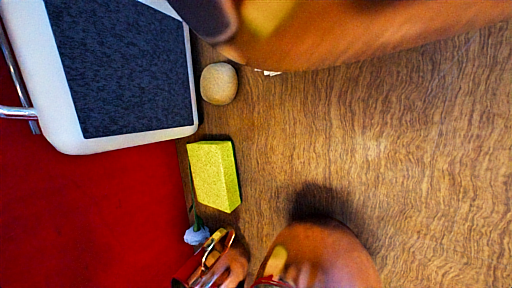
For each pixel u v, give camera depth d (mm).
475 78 92
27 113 127
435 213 115
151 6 157
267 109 176
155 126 172
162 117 178
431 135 108
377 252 143
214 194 216
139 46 151
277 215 200
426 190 115
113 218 238
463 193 105
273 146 182
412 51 104
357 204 144
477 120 95
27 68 110
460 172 104
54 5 108
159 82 170
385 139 122
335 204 155
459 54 94
